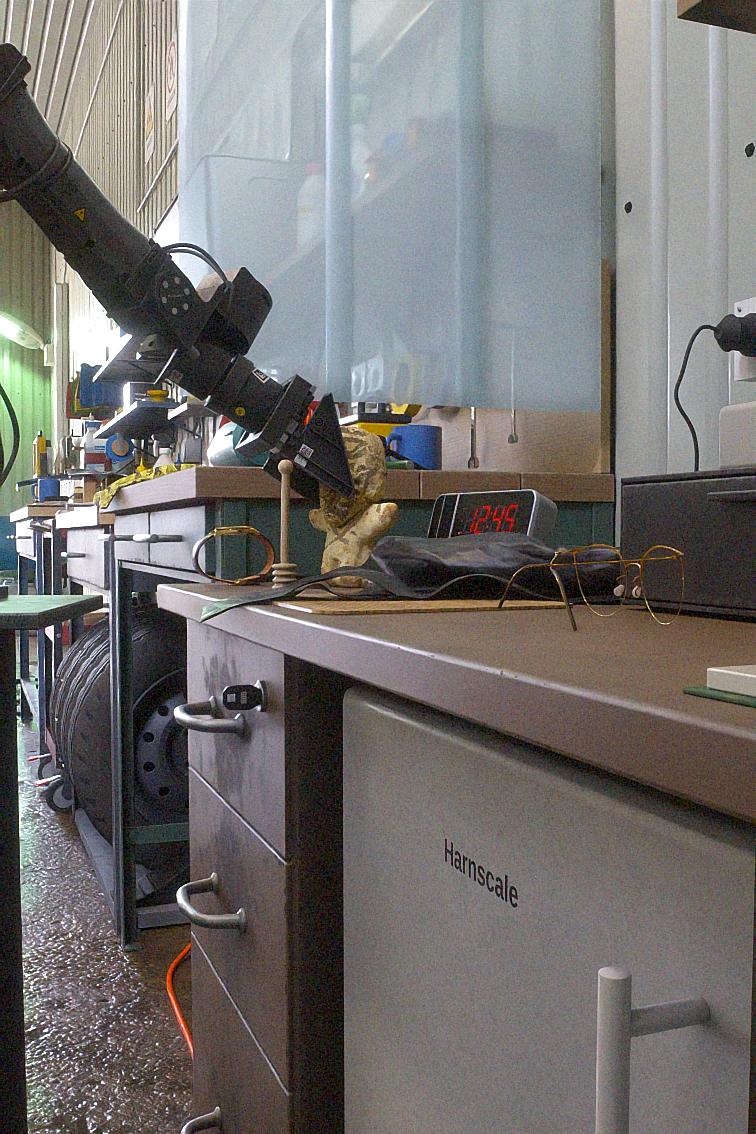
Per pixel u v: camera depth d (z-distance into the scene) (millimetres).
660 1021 396
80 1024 1817
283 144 2557
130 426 4353
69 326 8586
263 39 3073
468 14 1838
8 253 10284
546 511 1127
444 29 1928
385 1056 722
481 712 454
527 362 1630
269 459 1134
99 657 2576
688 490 705
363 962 760
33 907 2396
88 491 4165
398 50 2064
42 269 10397
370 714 739
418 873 665
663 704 345
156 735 2453
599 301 1443
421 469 1474
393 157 1566
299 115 2580
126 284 967
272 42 2982
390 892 709
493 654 490
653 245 1365
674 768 331
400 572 925
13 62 862
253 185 2321
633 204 1399
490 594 930
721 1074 397
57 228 942
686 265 1299
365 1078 760
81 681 2578
